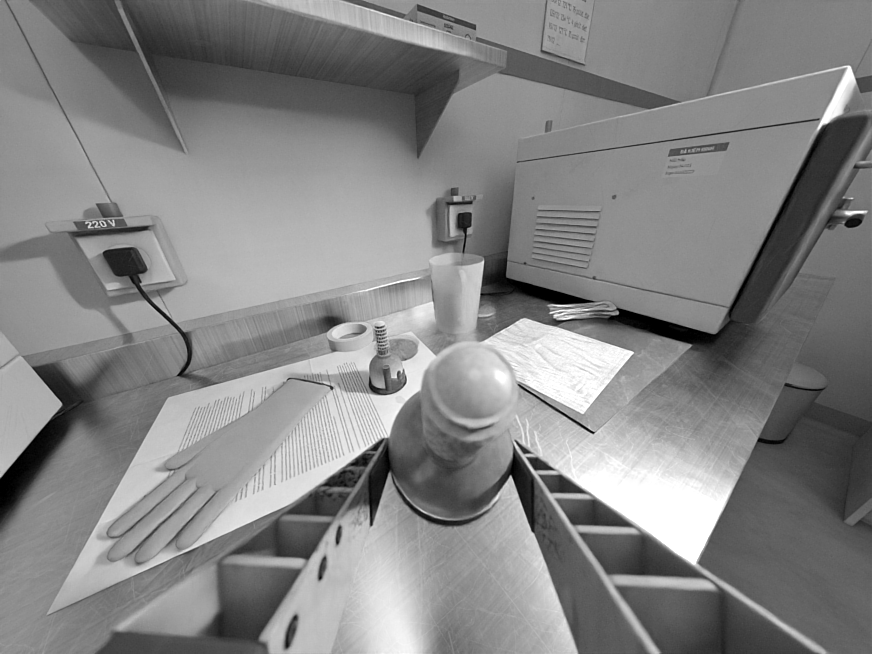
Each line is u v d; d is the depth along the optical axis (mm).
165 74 406
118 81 385
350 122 559
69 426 389
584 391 398
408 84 547
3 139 351
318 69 463
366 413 383
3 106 343
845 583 854
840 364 1283
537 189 697
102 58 371
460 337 570
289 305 568
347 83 526
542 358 479
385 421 368
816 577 870
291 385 431
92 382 433
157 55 395
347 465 97
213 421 383
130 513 263
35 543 253
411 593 209
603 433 335
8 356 347
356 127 569
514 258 819
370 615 199
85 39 349
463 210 729
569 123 913
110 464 328
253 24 336
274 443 331
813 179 368
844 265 1202
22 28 333
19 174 367
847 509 1023
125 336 468
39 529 264
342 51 409
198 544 246
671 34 1050
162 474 311
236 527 257
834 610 802
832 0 1064
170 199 454
